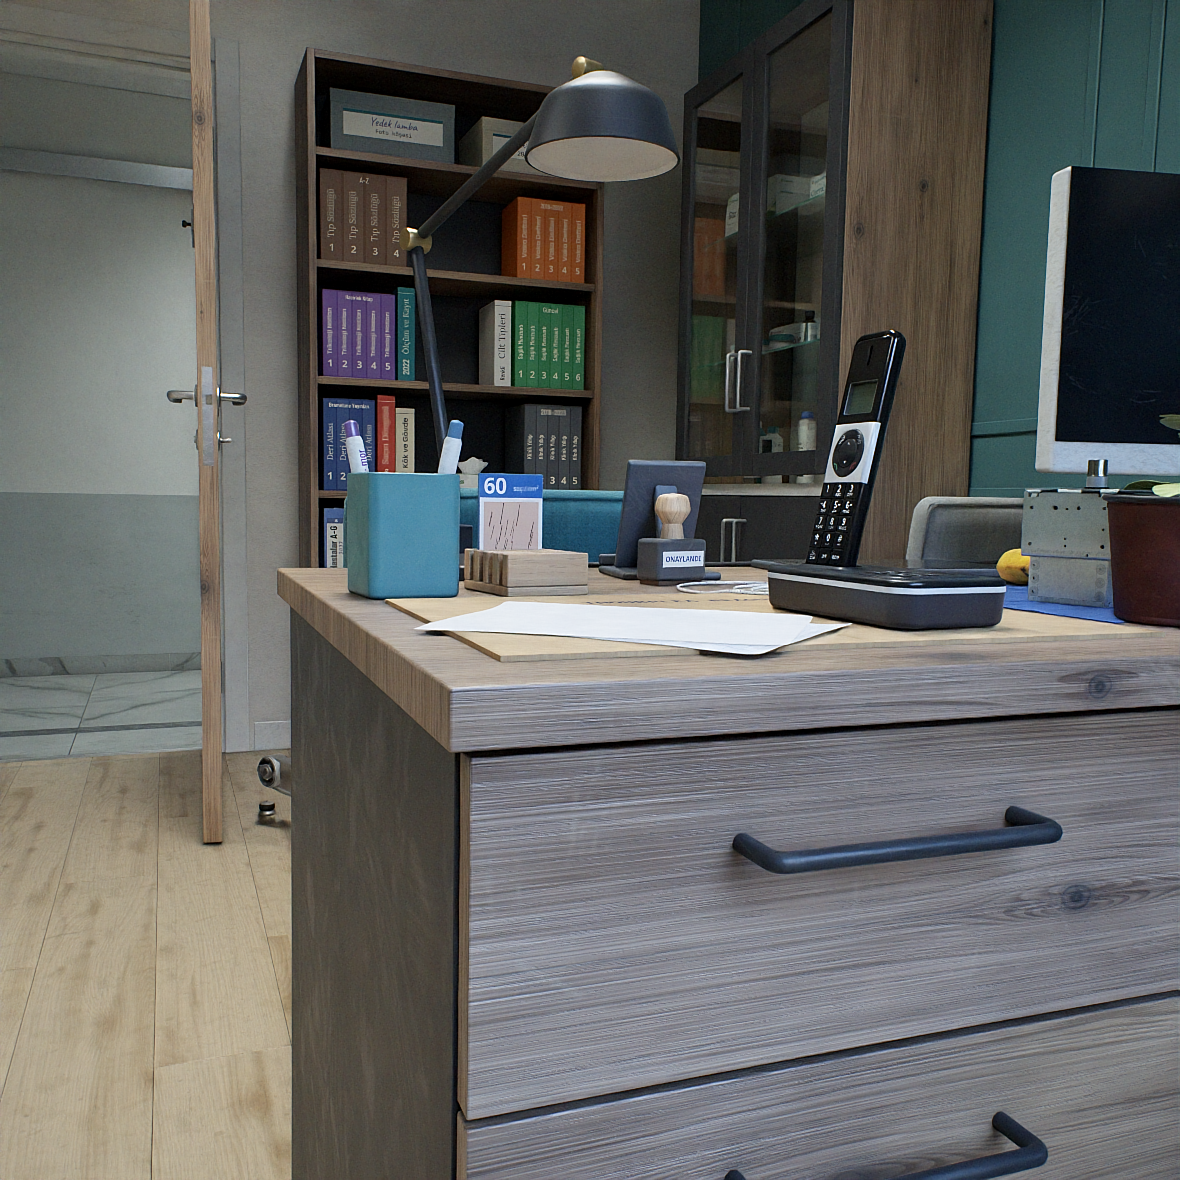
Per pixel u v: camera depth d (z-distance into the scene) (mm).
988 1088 595
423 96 3427
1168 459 1291
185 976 1900
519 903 490
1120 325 1262
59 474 4866
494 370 3425
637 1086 519
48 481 4853
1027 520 901
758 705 512
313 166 3157
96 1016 1755
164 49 3279
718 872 525
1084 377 1258
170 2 3287
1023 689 566
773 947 539
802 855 499
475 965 485
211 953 1995
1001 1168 554
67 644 4934
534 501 952
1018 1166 558
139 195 4884
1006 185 2491
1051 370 1262
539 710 474
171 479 5028
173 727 3880
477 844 481
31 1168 1367
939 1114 584
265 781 2718
